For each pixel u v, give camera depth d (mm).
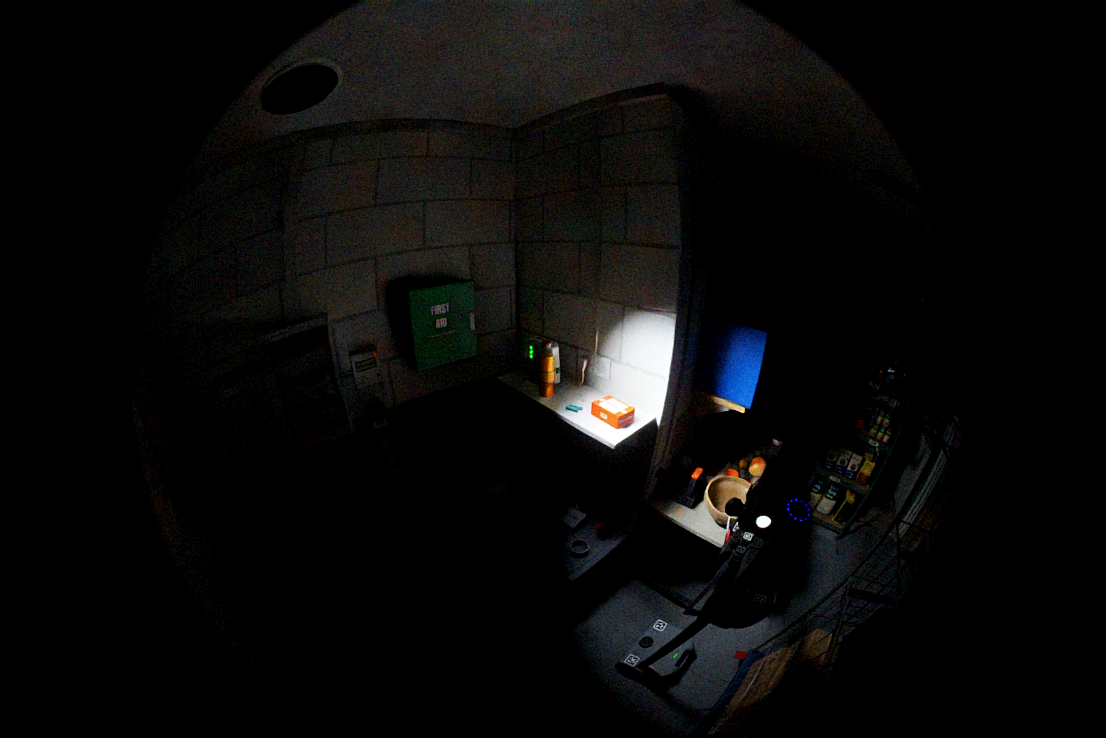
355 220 900
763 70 268
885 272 903
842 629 498
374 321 1115
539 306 1440
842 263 1236
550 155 1095
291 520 962
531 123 1050
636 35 324
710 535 1033
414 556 1585
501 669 957
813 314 1585
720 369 1099
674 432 1245
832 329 1471
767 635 846
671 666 810
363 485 1256
